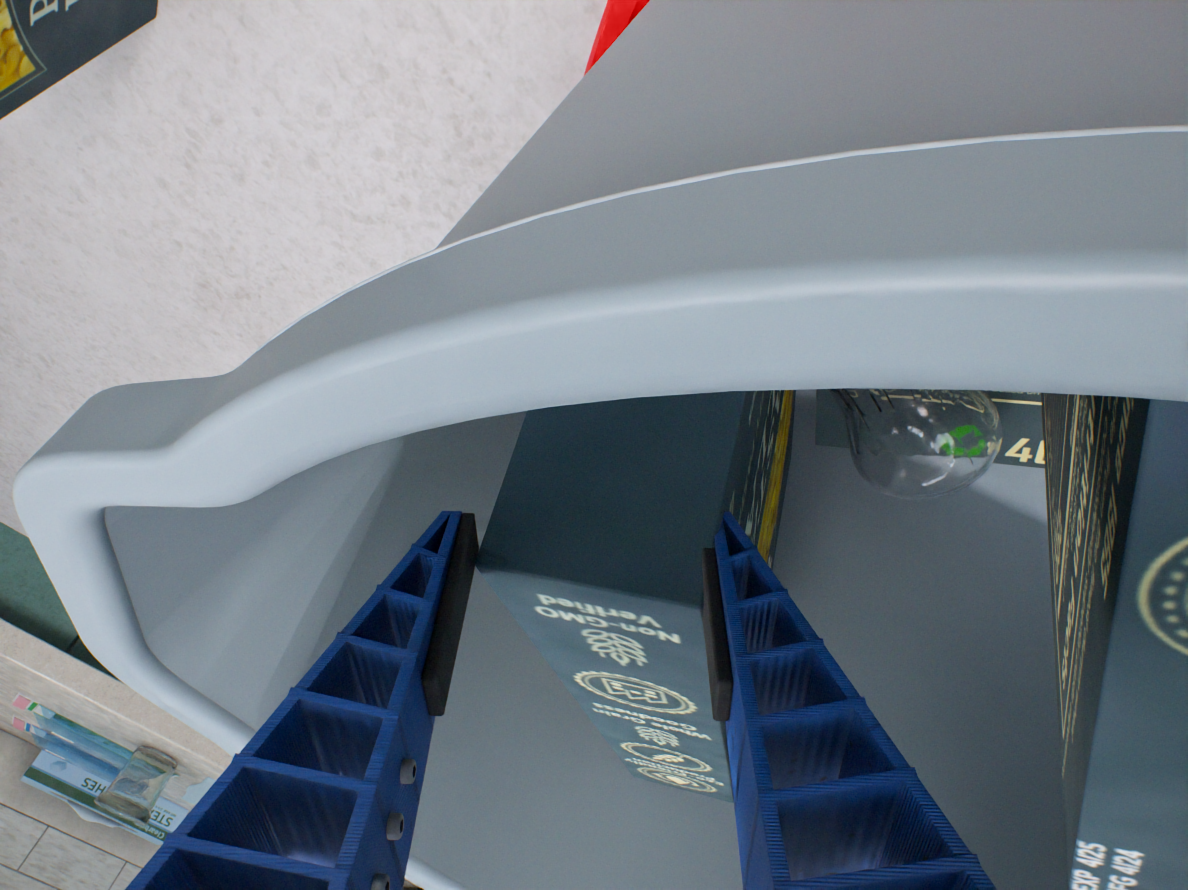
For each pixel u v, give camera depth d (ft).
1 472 2.702
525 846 0.847
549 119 0.504
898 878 0.242
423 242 1.360
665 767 0.810
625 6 0.927
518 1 1.016
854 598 1.157
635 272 0.174
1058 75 0.240
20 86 1.012
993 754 1.093
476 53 1.084
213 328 1.730
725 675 0.329
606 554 0.399
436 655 0.342
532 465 0.432
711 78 0.333
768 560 0.898
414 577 0.388
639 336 0.176
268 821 0.303
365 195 1.326
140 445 0.306
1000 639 1.193
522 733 0.881
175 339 1.805
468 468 0.829
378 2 1.075
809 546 1.181
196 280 1.628
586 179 0.314
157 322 1.779
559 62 1.057
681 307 0.167
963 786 1.057
